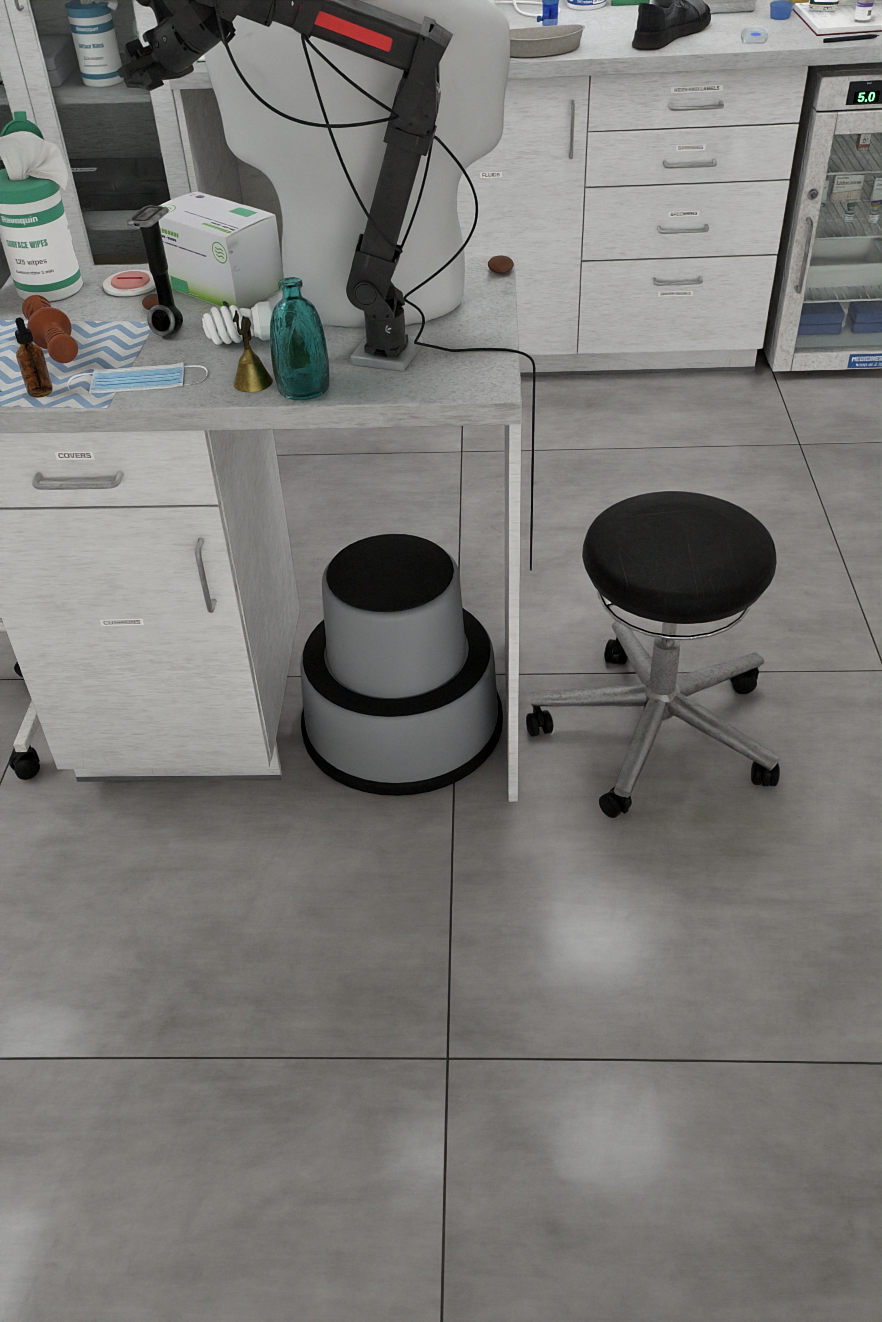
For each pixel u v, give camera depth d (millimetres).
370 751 2313
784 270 3375
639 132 3103
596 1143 1830
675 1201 1761
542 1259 1708
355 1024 1998
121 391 1805
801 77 3008
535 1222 1746
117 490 1888
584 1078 1910
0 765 2486
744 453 3265
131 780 2435
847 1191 1764
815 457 3234
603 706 2545
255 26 1688
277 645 2397
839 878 2184
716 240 3284
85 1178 1824
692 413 3434
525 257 3329
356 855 2267
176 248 2000
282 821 2339
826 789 2345
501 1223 1747
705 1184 1778
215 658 2121
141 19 3075
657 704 2372
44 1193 1810
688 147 3124
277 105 1720
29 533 1950
